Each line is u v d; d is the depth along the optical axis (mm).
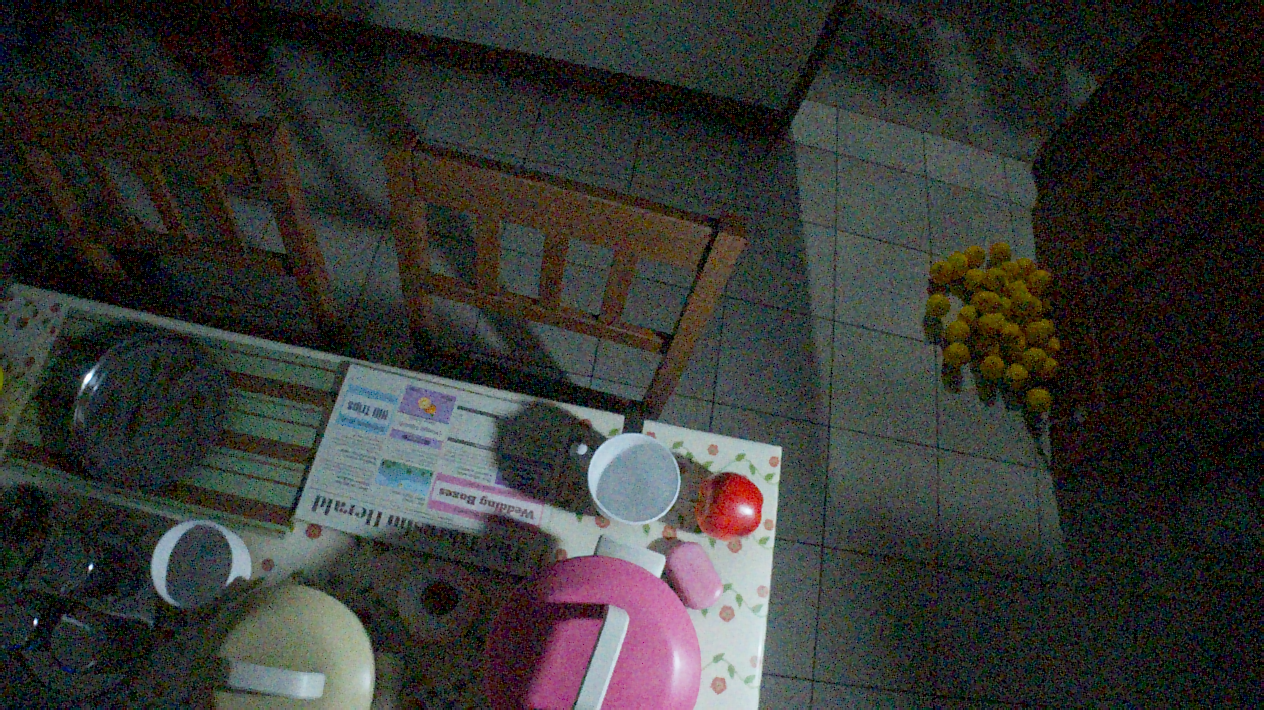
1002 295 1883
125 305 1117
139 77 1834
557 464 779
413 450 762
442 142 1875
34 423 708
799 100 1896
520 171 789
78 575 600
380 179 1798
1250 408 1931
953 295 1912
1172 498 1755
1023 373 1762
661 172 1934
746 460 820
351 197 1764
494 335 1666
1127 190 1654
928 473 1681
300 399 770
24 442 698
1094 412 1614
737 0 1642
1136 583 1638
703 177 1948
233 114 1822
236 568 627
